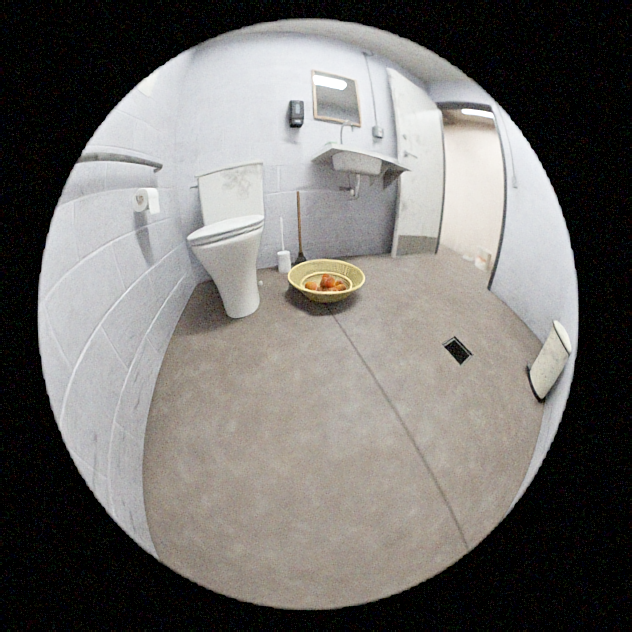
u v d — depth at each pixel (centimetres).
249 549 13.6
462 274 136.0
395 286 108.8
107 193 17.8
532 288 50.4
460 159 132.8
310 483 31.0
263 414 47.1
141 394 39.3
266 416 46.6
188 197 89.3
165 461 28.0
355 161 80.6
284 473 33.2
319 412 47.7
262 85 52.5
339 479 31.4
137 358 42.7
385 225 152.5
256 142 84.6
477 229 165.2
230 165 74.9
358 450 37.3
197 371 58.7
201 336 75.3
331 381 56.3
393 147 106.8
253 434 41.7
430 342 66.4
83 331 15.3
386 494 25.7
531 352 39.7
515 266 69.3
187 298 104.6
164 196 65.4
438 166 112.9
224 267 63.8
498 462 14.7
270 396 52.3
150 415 39.0
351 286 94.4
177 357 63.7
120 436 19.6
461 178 153.2
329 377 57.7
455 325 73.7
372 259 151.4
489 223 136.4
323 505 26.0
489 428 27.5
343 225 141.4
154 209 45.2
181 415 42.8
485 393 39.0
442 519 12.4
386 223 151.5
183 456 31.7
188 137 61.4
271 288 110.2
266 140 85.8
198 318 87.3
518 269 66.0
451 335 68.1
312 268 110.9
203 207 84.1
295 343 71.3
